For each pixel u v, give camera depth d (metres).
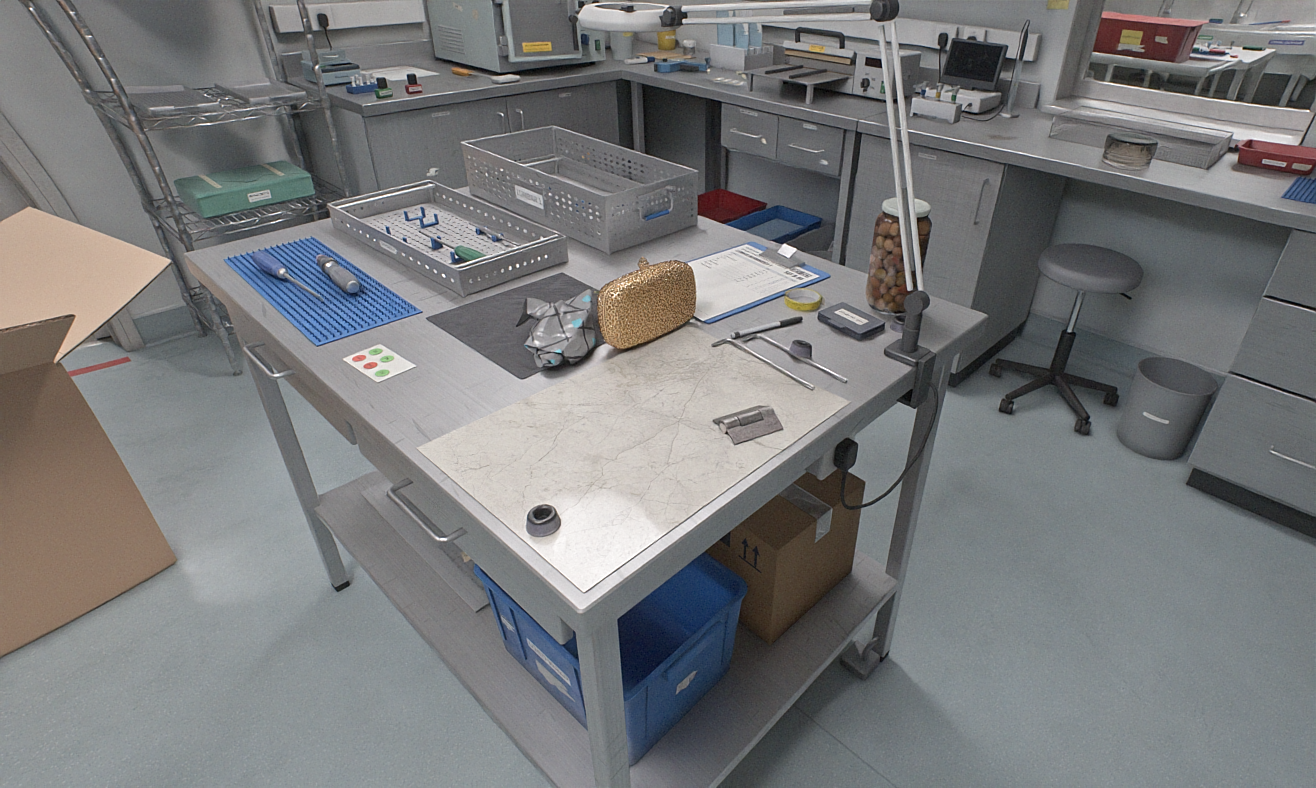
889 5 0.935
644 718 1.166
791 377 1.061
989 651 1.772
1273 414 2.027
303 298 1.234
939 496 2.251
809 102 2.737
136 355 2.813
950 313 1.268
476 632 1.438
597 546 0.765
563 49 3.022
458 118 2.796
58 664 1.683
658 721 1.215
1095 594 1.936
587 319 1.105
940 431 2.546
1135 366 2.893
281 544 1.998
